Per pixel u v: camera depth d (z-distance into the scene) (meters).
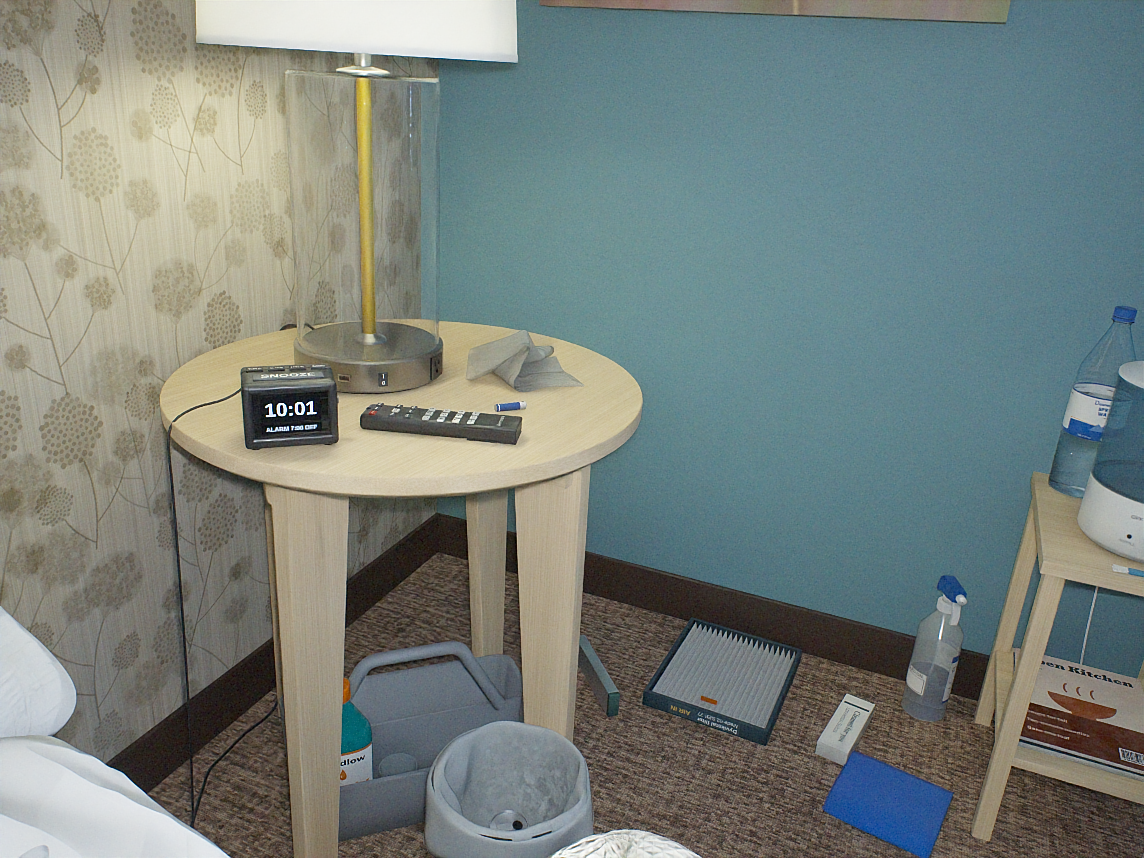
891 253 1.659
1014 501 1.712
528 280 1.963
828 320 1.741
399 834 1.451
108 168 1.216
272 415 1.044
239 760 1.581
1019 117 1.515
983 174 1.562
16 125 1.089
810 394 1.800
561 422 1.195
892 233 1.648
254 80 1.426
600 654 1.927
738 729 1.706
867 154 1.623
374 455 1.062
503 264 1.974
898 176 1.615
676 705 1.749
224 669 1.634
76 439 1.252
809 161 1.665
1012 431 1.674
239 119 1.413
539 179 1.880
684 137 1.739
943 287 1.643
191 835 0.590
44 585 1.250
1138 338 1.548
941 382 1.696
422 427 1.119
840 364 1.758
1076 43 1.453
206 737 1.606
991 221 1.580
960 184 1.580
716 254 1.785
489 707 1.578
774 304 1.772
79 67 1.150
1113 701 1.569
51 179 1.144
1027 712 1.527
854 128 1.618
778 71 1.638
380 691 1.632
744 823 1.514
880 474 1.795
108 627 1.369
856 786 1.593
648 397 1.939
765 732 1.683
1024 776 1.657
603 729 1.709
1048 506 1.496
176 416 1.138
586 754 1.644
